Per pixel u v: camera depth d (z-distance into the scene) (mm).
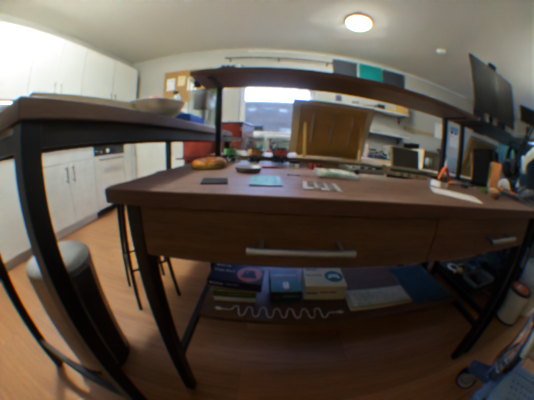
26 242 931
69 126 231
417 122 2934
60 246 489
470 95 2500
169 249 351
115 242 1550
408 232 326
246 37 2395
